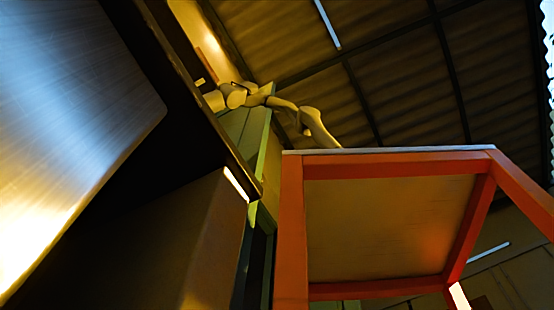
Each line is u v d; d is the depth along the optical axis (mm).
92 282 397
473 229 496
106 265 420
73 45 282
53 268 532
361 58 2375
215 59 2170
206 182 485
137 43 416
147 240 421
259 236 3571
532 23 1926
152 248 393
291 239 312
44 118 221
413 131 2636
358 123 2674
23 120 202
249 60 2550
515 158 2589
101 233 549
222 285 351
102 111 292
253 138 1128
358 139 2752
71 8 295
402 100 2526
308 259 581
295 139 2853
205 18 2348
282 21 2341
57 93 243
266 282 1898
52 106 233
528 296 2040
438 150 458
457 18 2081
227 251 396
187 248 350
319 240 555
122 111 323
